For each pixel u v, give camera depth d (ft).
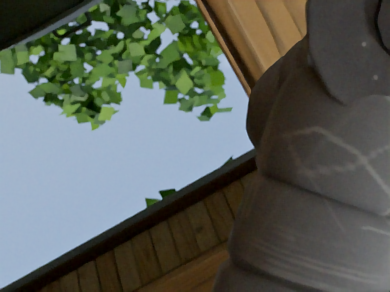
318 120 0.255
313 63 0.255
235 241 0.263
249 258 0.259
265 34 1.012
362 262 0.250
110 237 10.490
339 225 0.251
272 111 0.272
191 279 8.978
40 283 10.523
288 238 0.255
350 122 0.252
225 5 1.004
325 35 0.254
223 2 1.003
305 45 0.423
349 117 0.253
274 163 0.260
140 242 10.351
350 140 0.252
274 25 1.011
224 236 9.805
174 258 9.901
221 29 1.021
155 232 10.364
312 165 0.254
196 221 10.187
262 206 0.259
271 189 0.259
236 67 5.489
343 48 0.254
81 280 10.319
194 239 9.985
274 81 0.431
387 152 0.250
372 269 0.250
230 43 1.022
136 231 10.463
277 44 1.015
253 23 1.009
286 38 1.014
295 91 0.260
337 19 0.254
